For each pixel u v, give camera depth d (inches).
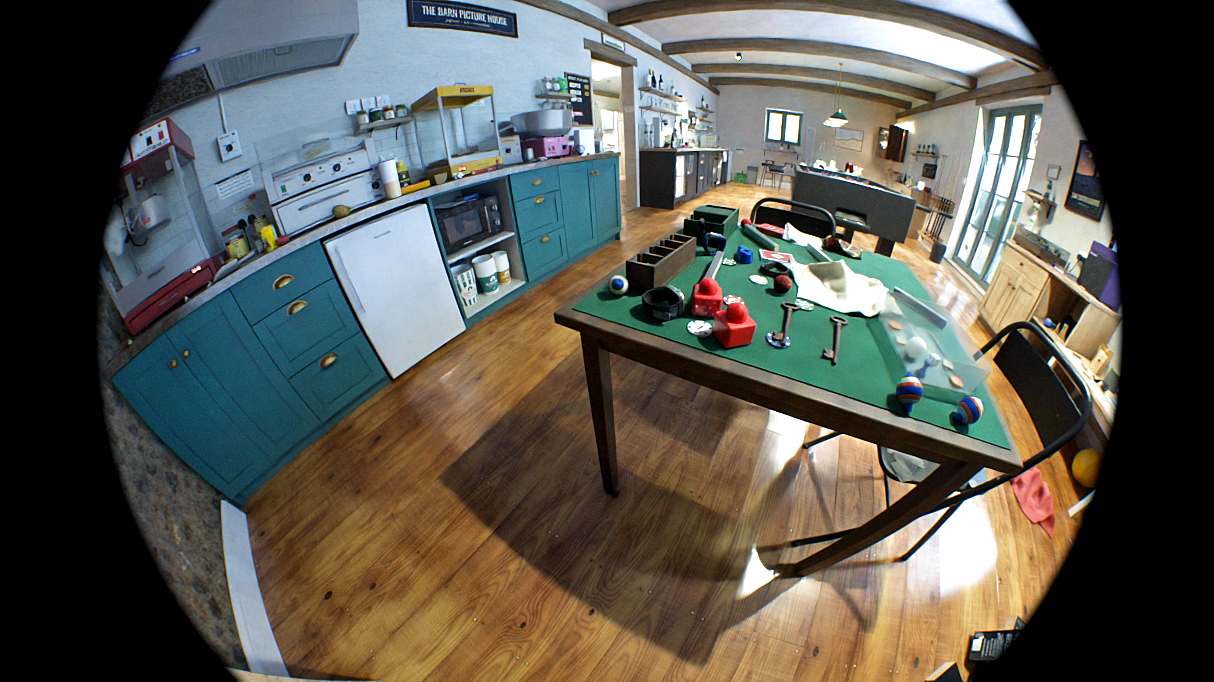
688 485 36.00
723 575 25.45
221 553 13.06
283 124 30.94
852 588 19.88
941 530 20.40
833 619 17.73
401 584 23.39
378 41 38.80
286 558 20.70
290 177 28.93
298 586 18.21
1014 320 39.07
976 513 19.23
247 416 26.30
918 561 18.81
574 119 104.70
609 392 24.91
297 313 33.18
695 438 42.28
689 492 35.12
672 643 19.79
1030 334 33.45
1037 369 9.93
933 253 101.01
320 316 37.18
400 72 47.51
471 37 57.24
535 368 57.60
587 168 87.47
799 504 30.92
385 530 29.08
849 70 118.06
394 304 49.94
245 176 27.99
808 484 33.00
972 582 12.30
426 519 31.55
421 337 57.24
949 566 15.96
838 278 19.91
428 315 57.54
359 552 25.46
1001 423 7.51
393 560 25.80
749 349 15.31
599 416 26.03
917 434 9.12
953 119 78.16
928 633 10.92
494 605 23.33
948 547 18.02
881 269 24.14
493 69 68.21
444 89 46.21
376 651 15.42
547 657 18.85
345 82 38.05
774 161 239.69
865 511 27.33
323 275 35.99
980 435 7.57
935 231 112.05
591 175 90.19
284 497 28.76
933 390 10.72
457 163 57.12
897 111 156.34
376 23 35.72
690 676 16.49
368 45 37.50
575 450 41.91
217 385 21.45
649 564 27.70
